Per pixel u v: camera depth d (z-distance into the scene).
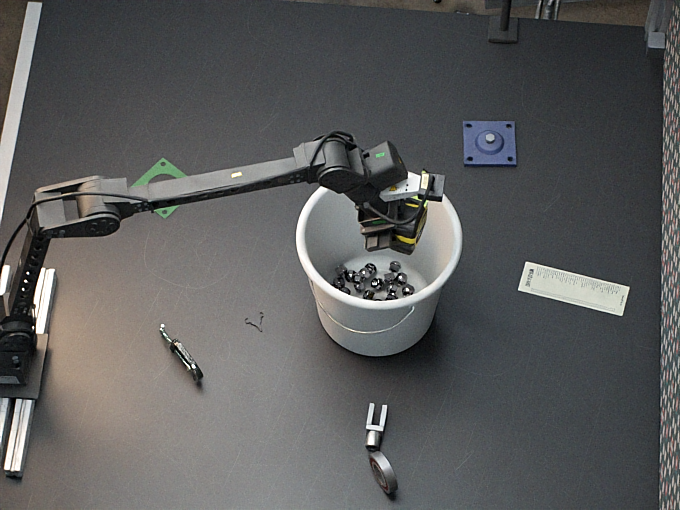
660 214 3.887
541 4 4.478
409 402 3.688
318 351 3.734
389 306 3.468
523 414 3.680
